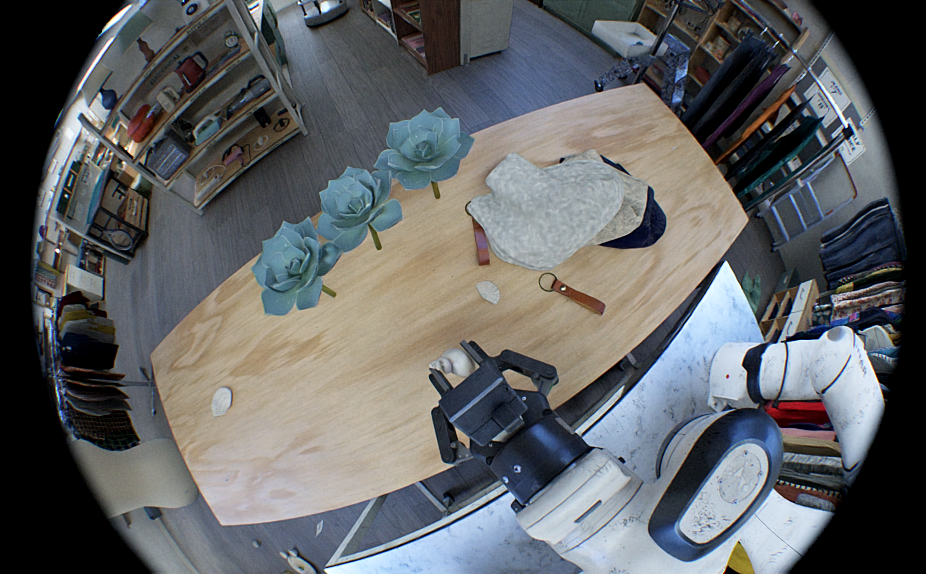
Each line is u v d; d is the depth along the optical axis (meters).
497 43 1.877
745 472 0.076
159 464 0.282
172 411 0.394
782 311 1.230
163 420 1.164
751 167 0.755
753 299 1.454
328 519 1.135
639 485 0.139
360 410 0.438
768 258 1.598
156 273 1.495
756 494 0.060
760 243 1.631
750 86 0.514
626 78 1.980
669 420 0.419
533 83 1.918
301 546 1.036
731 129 0.736
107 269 1.481
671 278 0.502
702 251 0.519
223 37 0.854
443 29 1.547
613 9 1.621
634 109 0.621
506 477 0.183
